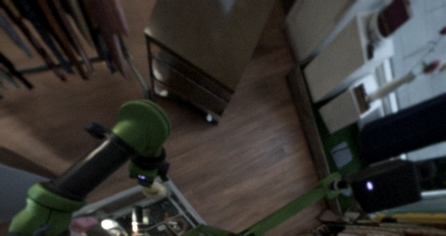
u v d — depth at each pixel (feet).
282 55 5.001
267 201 6.079
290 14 4.412
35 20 2.158
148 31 2.796
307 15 4.224
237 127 5.061
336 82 4.468
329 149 5.883
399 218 4.647
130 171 0.970
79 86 3.668
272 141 5.569
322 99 5.232
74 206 0.764
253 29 3.327
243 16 3.214
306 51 4.733
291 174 6.152
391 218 4.728
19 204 2.969
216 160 5.086
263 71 4.925
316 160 6.181
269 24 4.673
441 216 3.939
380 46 3.876
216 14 3.060
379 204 0.811
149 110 0.621
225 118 4.879
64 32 2.597
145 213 2.906
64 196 0.719
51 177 3.269
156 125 0.668
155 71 3.654
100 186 4.241
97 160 0.689
